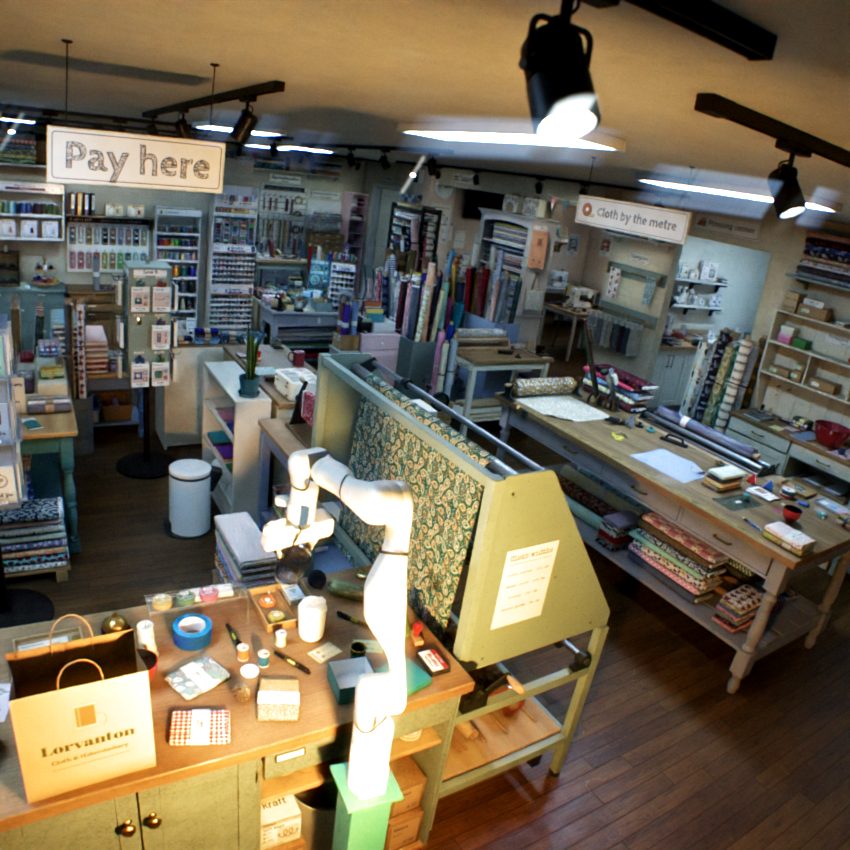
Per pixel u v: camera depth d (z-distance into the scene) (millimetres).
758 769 2776
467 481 2114
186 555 3813
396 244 8111
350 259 7413
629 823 2449
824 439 4667
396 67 1530
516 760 2425
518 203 8355
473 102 1978
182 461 4002
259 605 2075
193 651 1827
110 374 4921
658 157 2709
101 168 1725
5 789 1300
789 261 5268
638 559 3893
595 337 7558
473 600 1926
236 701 1675
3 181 5622
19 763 1365
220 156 1884
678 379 7956
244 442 3908
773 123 1345
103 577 3471
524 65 633
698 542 3595
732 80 1078
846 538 3186
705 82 1137
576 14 869
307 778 1790
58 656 1364
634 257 7291
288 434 3704
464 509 2125
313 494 1650
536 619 2156
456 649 2007
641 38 931
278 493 3849
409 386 2614
